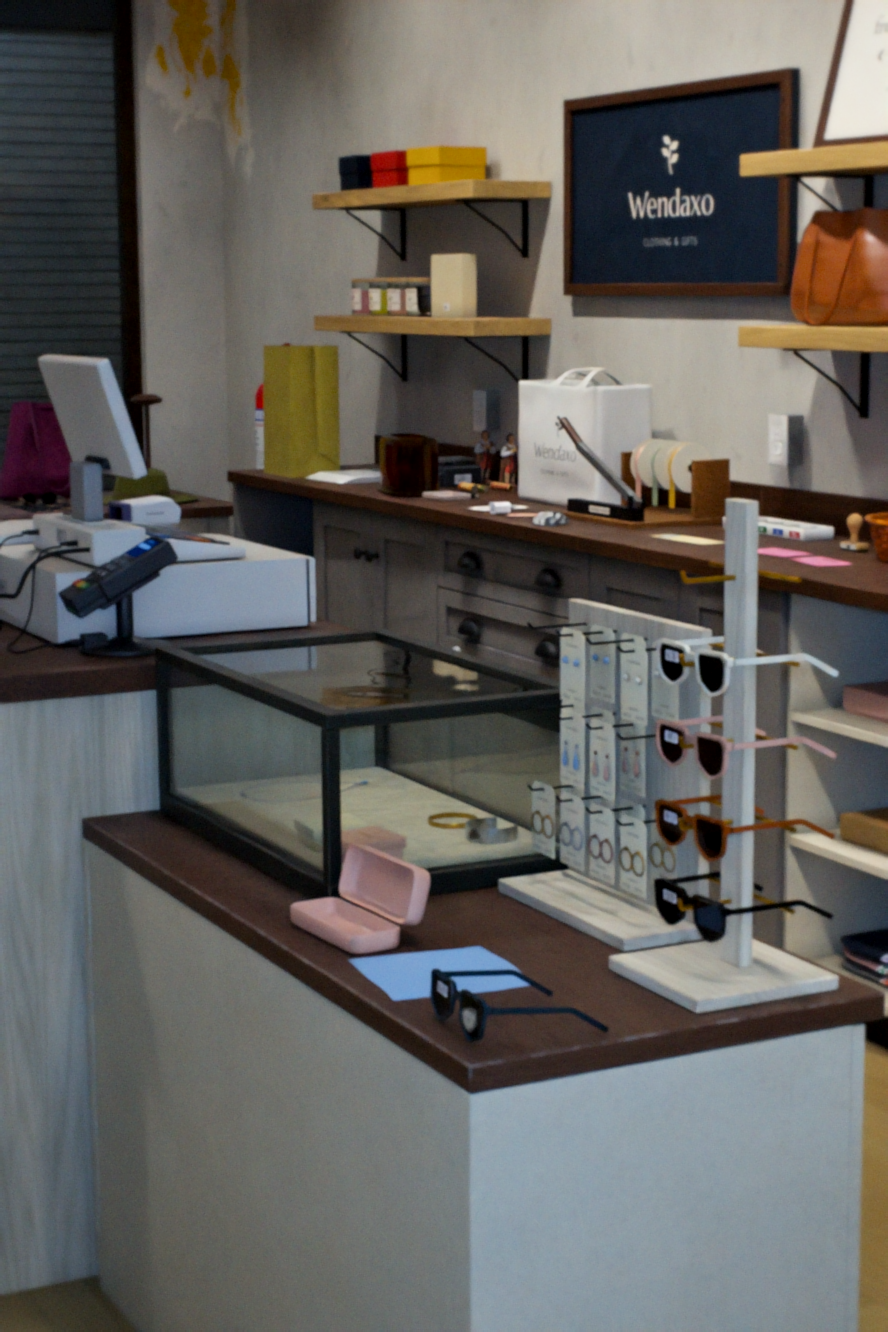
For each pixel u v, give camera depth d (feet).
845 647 15.115
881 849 14.606
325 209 24.486
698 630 8.578
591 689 9.189
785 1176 8.010
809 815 15.175
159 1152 10.241
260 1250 9.214
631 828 8.732
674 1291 7.864
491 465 21.286
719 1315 7.966
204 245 27.037
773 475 17.565
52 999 11.043
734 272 17.685
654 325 18.895
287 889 9.527
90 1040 10.984
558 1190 7.592
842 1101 8.078
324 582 21.366
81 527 11.711
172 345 27.033
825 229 15.849
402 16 22.520
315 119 24.533
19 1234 11.136
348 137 23.837
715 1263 7.926
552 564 17.556
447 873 9.428
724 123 17.648
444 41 21.780
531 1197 7.548
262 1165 9.119
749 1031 7.853
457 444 22.194
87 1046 11.158
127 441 11.563
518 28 20.508
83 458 12.216
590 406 18.660
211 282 27.140
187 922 9.677
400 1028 7.820
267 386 22.495
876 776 15.379
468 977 8.300
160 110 26.571
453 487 20.931
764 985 8.012
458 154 20.832
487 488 20.388
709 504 17.597
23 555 12.159
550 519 17.576
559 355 20.316
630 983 8.221
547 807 9.307
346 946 8.602
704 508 17.582
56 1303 11.051
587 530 17.253
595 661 9.143
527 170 20.564
